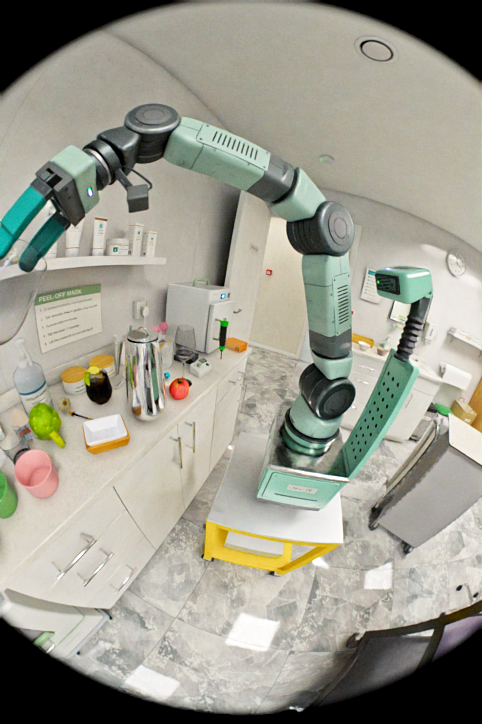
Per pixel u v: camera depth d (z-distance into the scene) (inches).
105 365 26.46
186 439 29.93
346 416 76.26
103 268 26.71
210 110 26.28
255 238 65.39
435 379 57.55
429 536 23.87
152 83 11.14
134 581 20.08
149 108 4.15
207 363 35.34
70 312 23.29
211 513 18.95
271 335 145.99
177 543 31.91
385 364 15.21
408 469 33.56
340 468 16.82
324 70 9.12
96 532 12.44
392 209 58.12
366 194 57.35
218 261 61.73
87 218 20.02
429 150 18.10
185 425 28.44
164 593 19.74
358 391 71.45
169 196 32.91
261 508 20.51
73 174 3.73
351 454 16.86
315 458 17.89
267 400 92.23
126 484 17.33
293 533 17.55
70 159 3.33
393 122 16.22
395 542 31.63
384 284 10.77
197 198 40.81
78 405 20.75
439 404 71.60
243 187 9.72
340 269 13.00
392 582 20.29
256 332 149.13
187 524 37.12
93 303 27.00
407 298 9.25
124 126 4.19
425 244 57.53
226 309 42.69
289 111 24.56
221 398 40.85
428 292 8.96
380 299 72.98
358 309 78.31
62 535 8.21
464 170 15.62
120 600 14.51
